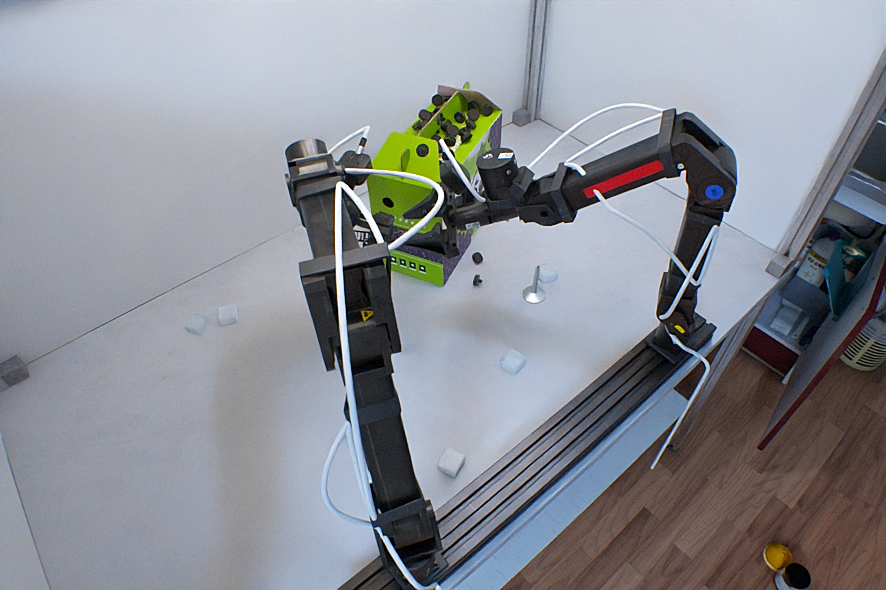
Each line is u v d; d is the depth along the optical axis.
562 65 1.499
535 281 1.157
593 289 1.200
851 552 1.629
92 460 0.938
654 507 1.750
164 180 1.062
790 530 1.684
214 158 1.107
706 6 1.119
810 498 1.751
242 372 1.064
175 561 0.826
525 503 0.848
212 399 1.023
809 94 1.047
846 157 1.014
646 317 1.146
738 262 1.253
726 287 1.201
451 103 1.145
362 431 0.641
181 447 0.957
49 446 0.955
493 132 1.206
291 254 1.283
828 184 1.074
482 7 1.332
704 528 1.699
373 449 0.650
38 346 1.074
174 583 0.804
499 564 1.425
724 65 1.153
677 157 0.755
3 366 1.029
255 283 1.223
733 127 1.208
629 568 1.625
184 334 1.128
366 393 0.628
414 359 1.082
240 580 0.808
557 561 1.645
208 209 1.164
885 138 1.715
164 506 0.884
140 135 0.983
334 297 0.598
